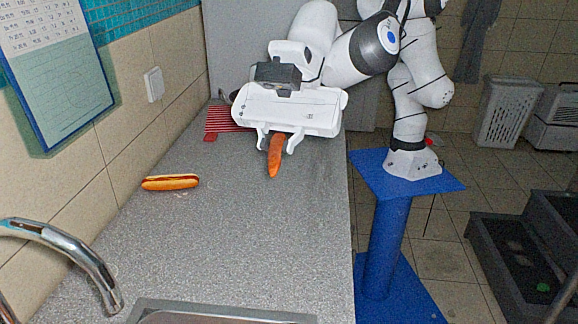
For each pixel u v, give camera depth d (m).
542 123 2.927
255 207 0.907
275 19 1.356
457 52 2.968
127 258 0.752
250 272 0.727
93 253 0.407
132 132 0.937
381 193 1.241
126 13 0.871
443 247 2.039
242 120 0.650
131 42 0.902
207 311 0.646
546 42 2.863
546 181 2.649
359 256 1.949
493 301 1.735
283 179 1.018
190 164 1.075
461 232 2.150
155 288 0.688
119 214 0.872
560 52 2.892
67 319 0.628
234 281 0.707
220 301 0.667
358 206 2.343
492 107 2.884
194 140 1.206
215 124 1.314
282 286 0.699
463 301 1.731
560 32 2.816
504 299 1.645
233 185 0.987
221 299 0.670
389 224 1.458
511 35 2.861
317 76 0.641
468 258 1.972
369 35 0.624
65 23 0.654
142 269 0.727
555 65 2.947
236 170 1.052
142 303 0.657
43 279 0.662
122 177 0.904
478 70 2.863
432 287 1.798
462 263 1.939
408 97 1.222
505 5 2.755
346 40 0.663
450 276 1.861
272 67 0.569
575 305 1.506
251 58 1.443
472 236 2.024
